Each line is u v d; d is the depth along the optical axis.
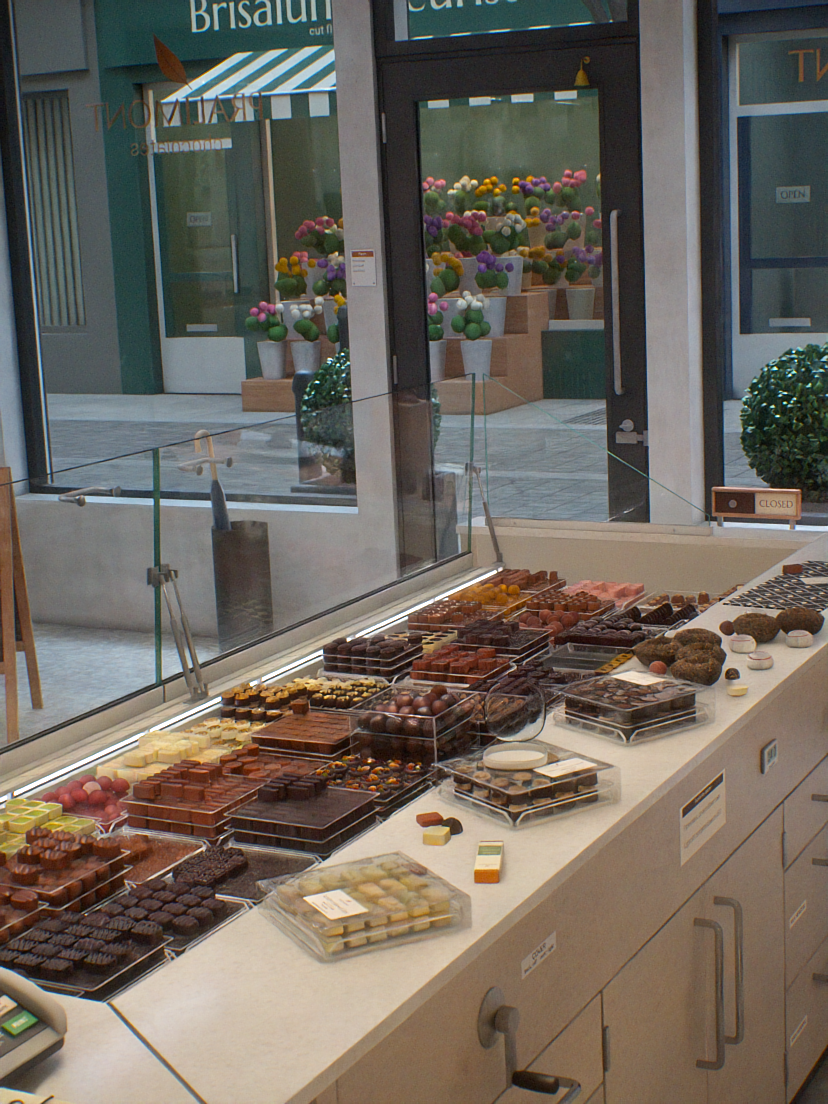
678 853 2.625
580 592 4.142
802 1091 3.463
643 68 6.138
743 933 2.918
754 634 3.222
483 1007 2.058
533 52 6.333
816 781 3.258
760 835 2.974
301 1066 1.732
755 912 2.970
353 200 6.718
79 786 2.972
